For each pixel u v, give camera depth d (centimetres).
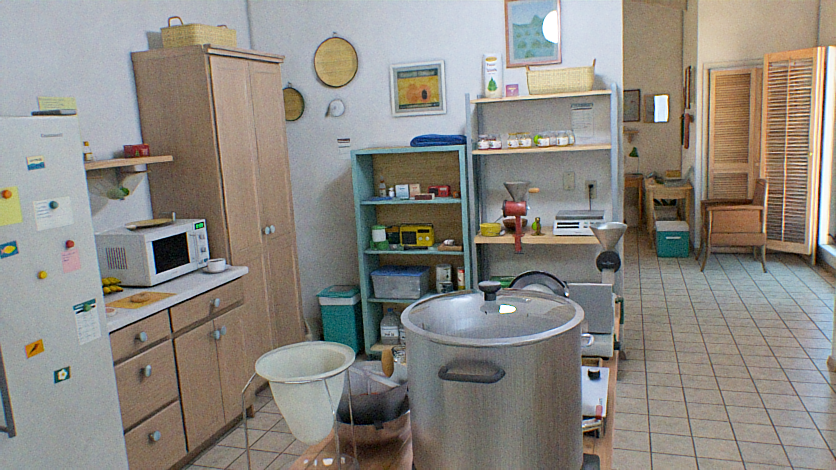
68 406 226.6
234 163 367.7
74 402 229.0
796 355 415.8
